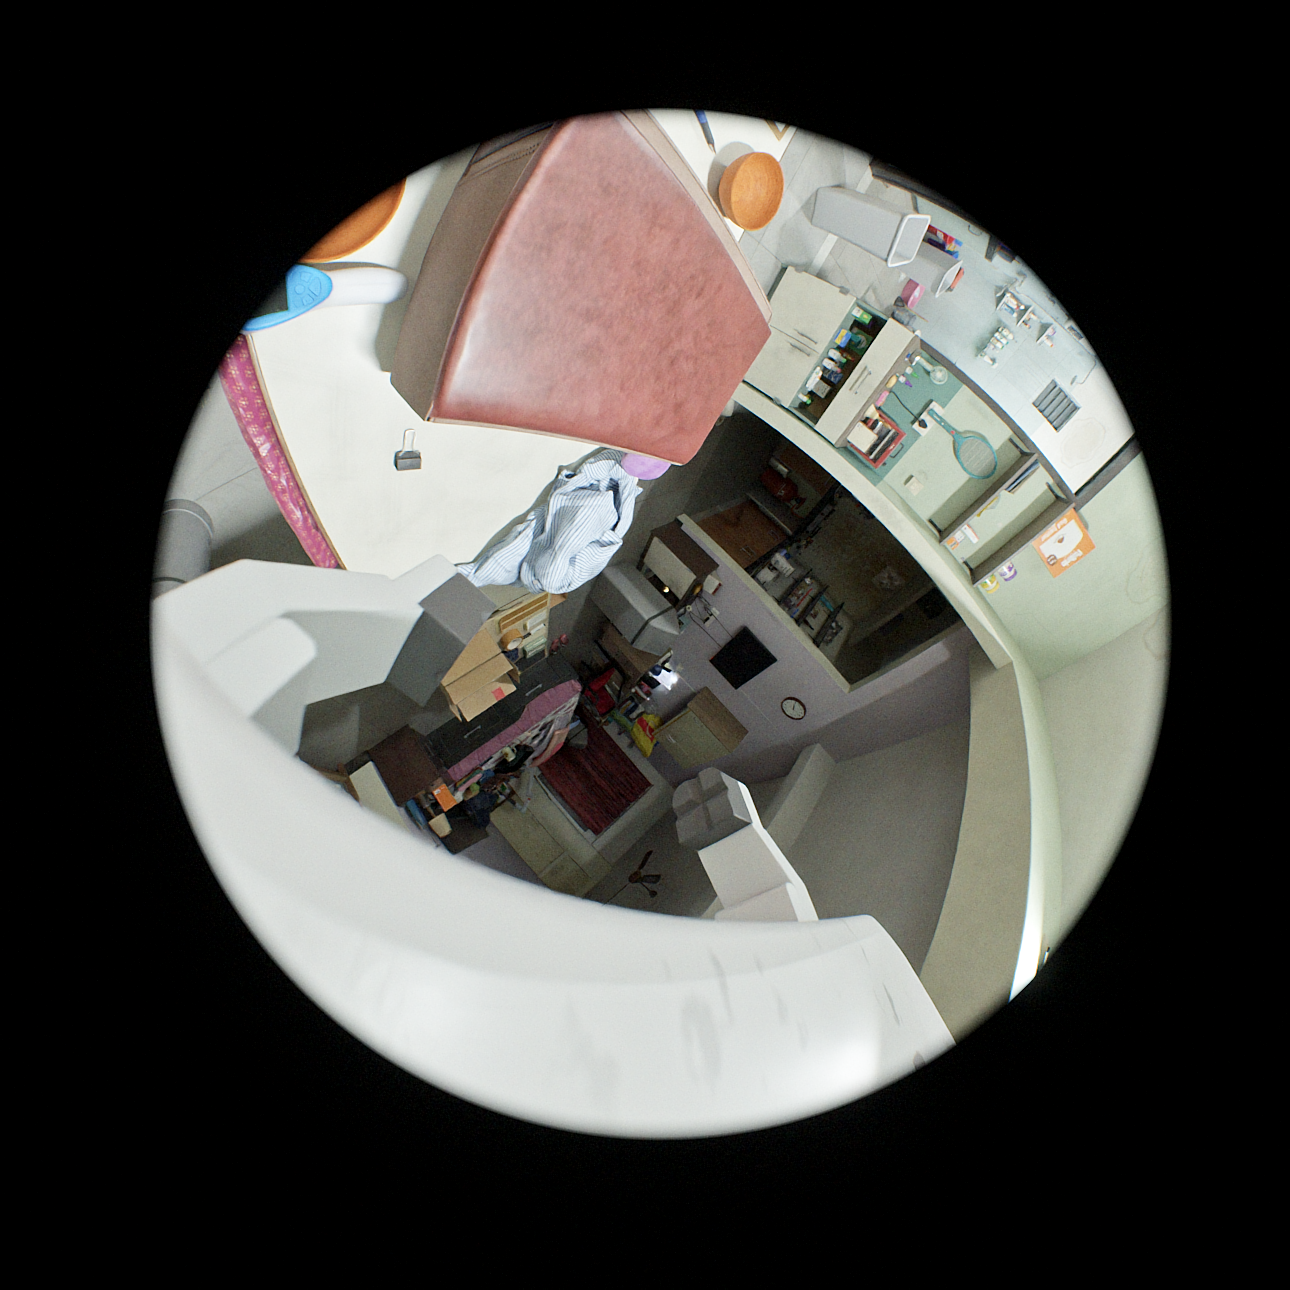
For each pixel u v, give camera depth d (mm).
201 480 285
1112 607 774
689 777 5565
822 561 4111
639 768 6425
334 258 73
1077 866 433
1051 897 398
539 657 1903
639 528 2605
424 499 367
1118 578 709
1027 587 1186
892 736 2337
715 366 318
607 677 3898
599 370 225
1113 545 690
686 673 4034
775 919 52
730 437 2385
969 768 976
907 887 1135
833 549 3915
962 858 687
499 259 104
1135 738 461
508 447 413
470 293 114
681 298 209
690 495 2779
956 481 1288
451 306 123
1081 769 678
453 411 168
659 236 144
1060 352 1105
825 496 3119
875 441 1443
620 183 94
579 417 254
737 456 2775
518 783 5276
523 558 584
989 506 1137
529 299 138
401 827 1630
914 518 1423
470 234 98
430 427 296
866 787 2220
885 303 1864
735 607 2982
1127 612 697
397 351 178
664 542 2757
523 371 180
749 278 243
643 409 301
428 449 317
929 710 1993
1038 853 477
